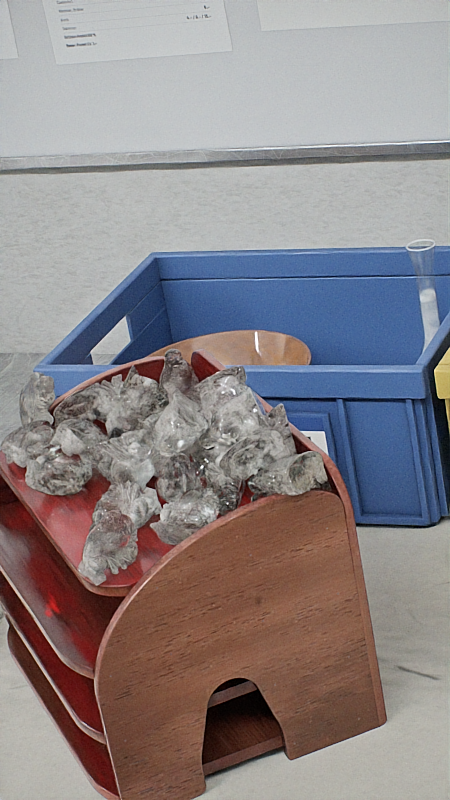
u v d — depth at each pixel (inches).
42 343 93.12
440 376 70.64
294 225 85.45
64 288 91.27
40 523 63.06
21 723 66.77
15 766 64.52
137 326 84.36
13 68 86.49
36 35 85.34
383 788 60.19
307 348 81.43
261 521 58.90
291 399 73.65
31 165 88.19
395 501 74.03
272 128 83.23
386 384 71.55
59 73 85.77
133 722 59.53
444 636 67.28
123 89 84.97
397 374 71.21
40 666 64.36
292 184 84.60
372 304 83.35
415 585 70.61
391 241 84.10
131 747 59.80
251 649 60.27
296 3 80.30
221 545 58.65
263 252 84.18
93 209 88.79
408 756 61.45
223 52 82.48
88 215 89.03
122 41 83.94
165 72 83.88
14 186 89.77
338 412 73.18
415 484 73.39
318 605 60.67
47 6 84.49
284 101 82.47
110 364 82.12
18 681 69.21
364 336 84.17
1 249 91.58
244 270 84.81
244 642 60.09
